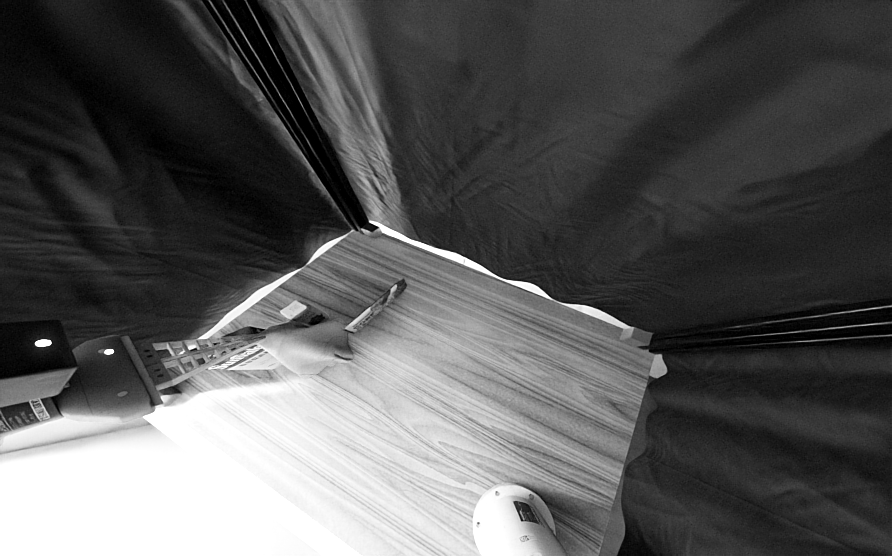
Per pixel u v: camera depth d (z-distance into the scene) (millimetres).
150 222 335
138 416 228
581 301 551
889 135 158
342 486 390
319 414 442
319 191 521
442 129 317
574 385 483
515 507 350
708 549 270
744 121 193
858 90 153
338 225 628
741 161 210
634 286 433
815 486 240
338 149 466
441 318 550
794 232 247
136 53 249
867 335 254
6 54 199
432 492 389
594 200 306
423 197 470
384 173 464
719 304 370
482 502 377
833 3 136
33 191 251
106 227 310
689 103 192
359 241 664
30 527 499
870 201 201
